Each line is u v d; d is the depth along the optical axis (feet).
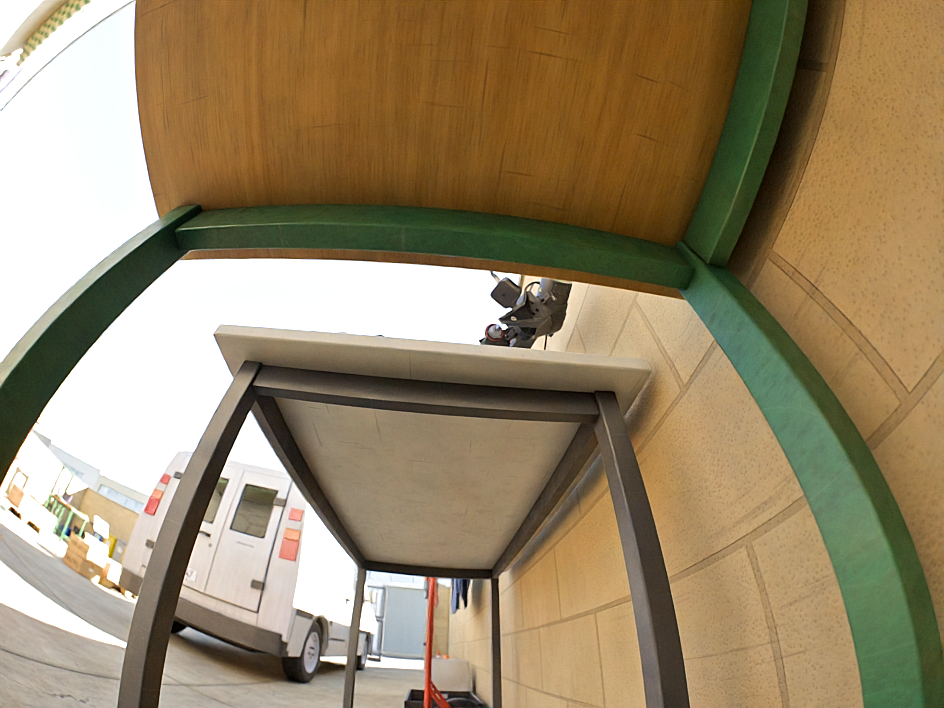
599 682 1.337
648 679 0.674
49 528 6.712
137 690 0.321
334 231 0.814
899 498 0.327
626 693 1.076
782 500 0.691
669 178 0.855
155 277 0.709
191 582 5.564
